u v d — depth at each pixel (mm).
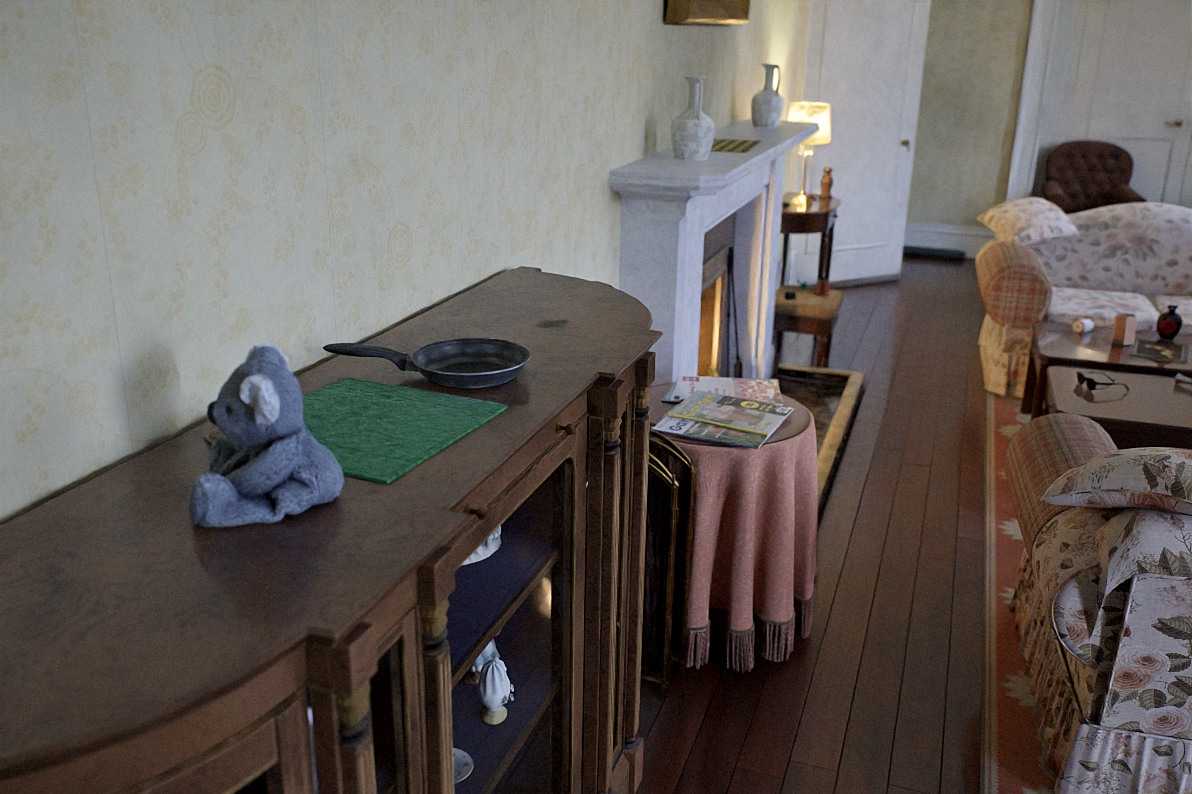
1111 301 5238
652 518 2704
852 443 4619
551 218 2926
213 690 979
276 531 1270
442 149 2276
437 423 1605
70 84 1327
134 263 1468
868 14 6785
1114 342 4545
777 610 2962
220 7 1567
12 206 1269
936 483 4227
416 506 1340
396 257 2148
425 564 1275
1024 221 5500
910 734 2725
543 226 2877
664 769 2583
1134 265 5499
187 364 1596
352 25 1897
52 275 1338
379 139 2031
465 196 2408
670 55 3828
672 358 3599
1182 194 8087
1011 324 5095
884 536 3781
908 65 7042
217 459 1367
